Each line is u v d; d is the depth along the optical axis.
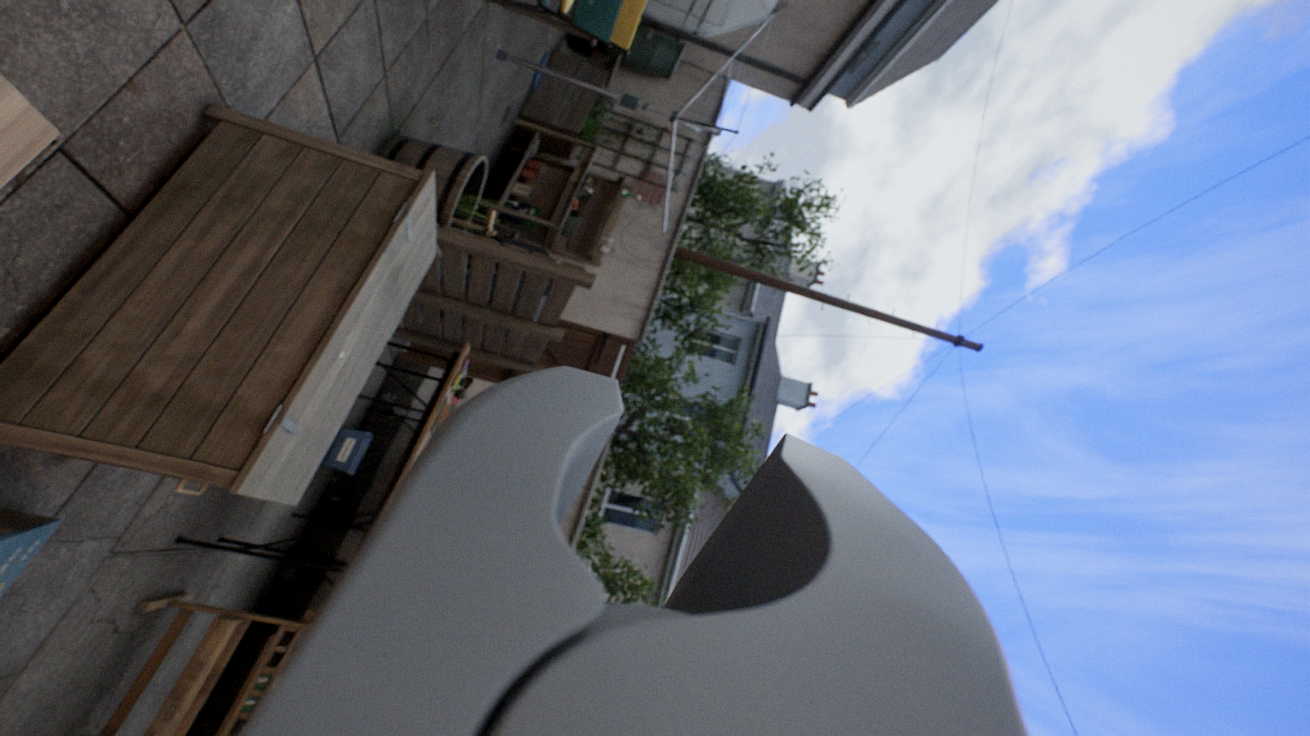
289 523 4.313
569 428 0.094
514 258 2.833
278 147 1.681
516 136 6.661
